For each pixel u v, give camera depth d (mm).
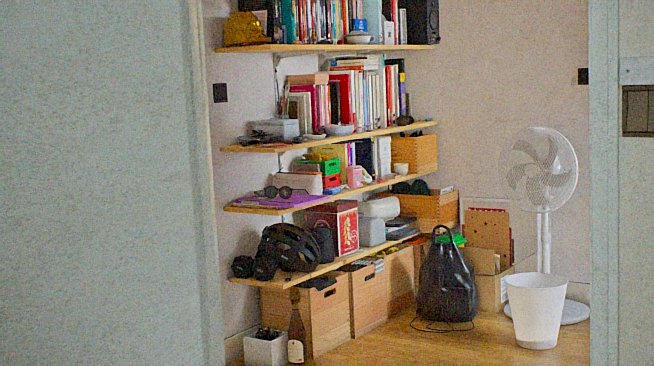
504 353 3383
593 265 1318
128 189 1627
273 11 3288
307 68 3845
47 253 1488
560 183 3626
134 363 1658
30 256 1461
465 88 4225
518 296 3373
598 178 1295
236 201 3373
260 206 3277
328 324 3502
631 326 1303
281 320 3484
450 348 3474
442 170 4363
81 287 1549
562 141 3690
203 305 1884
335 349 3530
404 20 4133
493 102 4149
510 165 4144
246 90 3477
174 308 1737
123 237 1622
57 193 1499
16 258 1439
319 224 3715
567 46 3902
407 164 4079
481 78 4168
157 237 1692
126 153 1619
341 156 3770
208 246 1875
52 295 1500
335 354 3468
